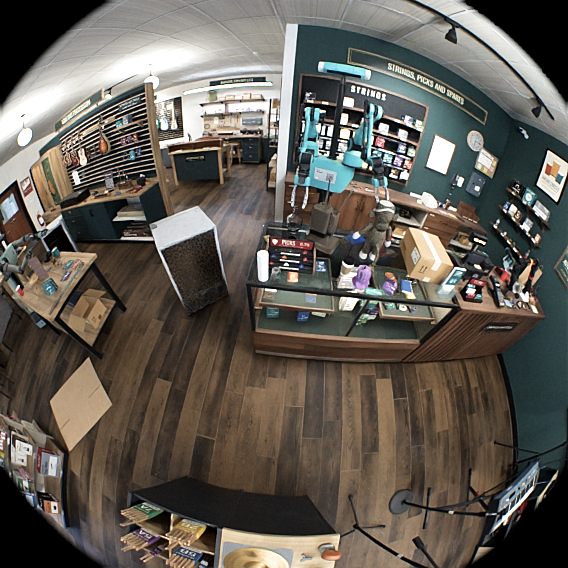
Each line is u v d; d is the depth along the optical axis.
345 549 0.538
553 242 0.800
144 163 2.101
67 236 1.921
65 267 1.159
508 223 1.575
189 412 1.308
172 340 1.715
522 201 1.157
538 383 0.800
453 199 2.194
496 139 1.244
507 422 1.006
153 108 1.600
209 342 1.748
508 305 0.981
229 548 0.282
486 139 1.334
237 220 3.135
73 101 1.115
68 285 1.041
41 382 0.988
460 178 1.926
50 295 0.948
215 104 4.356
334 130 1.231
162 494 0.495
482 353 1.513
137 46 0.673
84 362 1.352
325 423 1.339
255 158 5.247
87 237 2.530
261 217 3.228
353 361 1.612
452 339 1.264
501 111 0.869
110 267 2.293
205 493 0.702
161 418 1.227
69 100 0.959
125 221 2.623
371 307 1.222
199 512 0.447
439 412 1.316
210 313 1.957
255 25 0.908
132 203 2.584
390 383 1.558
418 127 1.546
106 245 2.634
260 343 1.484
